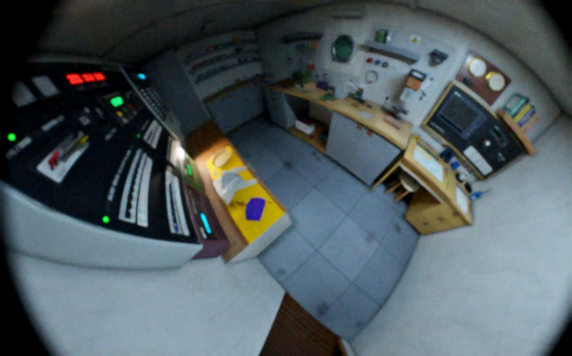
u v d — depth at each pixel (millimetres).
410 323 366
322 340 630
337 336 643
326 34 850
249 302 485
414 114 877
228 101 1811
